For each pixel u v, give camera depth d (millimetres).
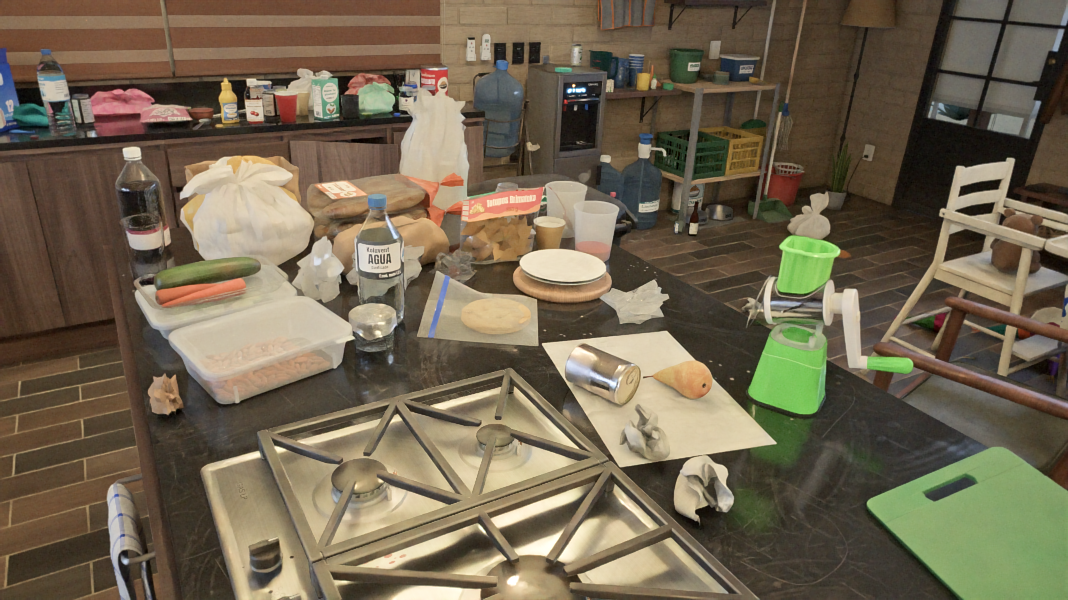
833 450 1171
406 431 1166
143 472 1099
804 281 1199
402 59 3925
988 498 1004
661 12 4692
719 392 1317
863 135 5762
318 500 1007
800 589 905
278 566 901
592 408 1254
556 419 1137
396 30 3851
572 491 1050
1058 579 884
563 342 1466
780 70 5407
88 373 3027
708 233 4919
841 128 5921
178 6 3325
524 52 4322
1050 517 957
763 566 938
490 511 943
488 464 1030
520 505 967
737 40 5096
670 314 1604
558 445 1074
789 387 1254
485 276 1755
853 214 5432
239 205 1633
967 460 1067
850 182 5937
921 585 919
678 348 1462
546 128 4234
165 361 1341
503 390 1205
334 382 1298
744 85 4788
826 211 5474
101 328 3198
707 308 1640
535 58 4360
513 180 2891
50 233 2911
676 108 5052
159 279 1447
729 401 1291
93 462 2512
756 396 1290
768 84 4872
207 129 3047
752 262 4464
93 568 2088
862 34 5620
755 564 940
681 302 1664
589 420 1221
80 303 3062
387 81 3704
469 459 1102
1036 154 4727
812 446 1179
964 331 3707
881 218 5370
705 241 4773
